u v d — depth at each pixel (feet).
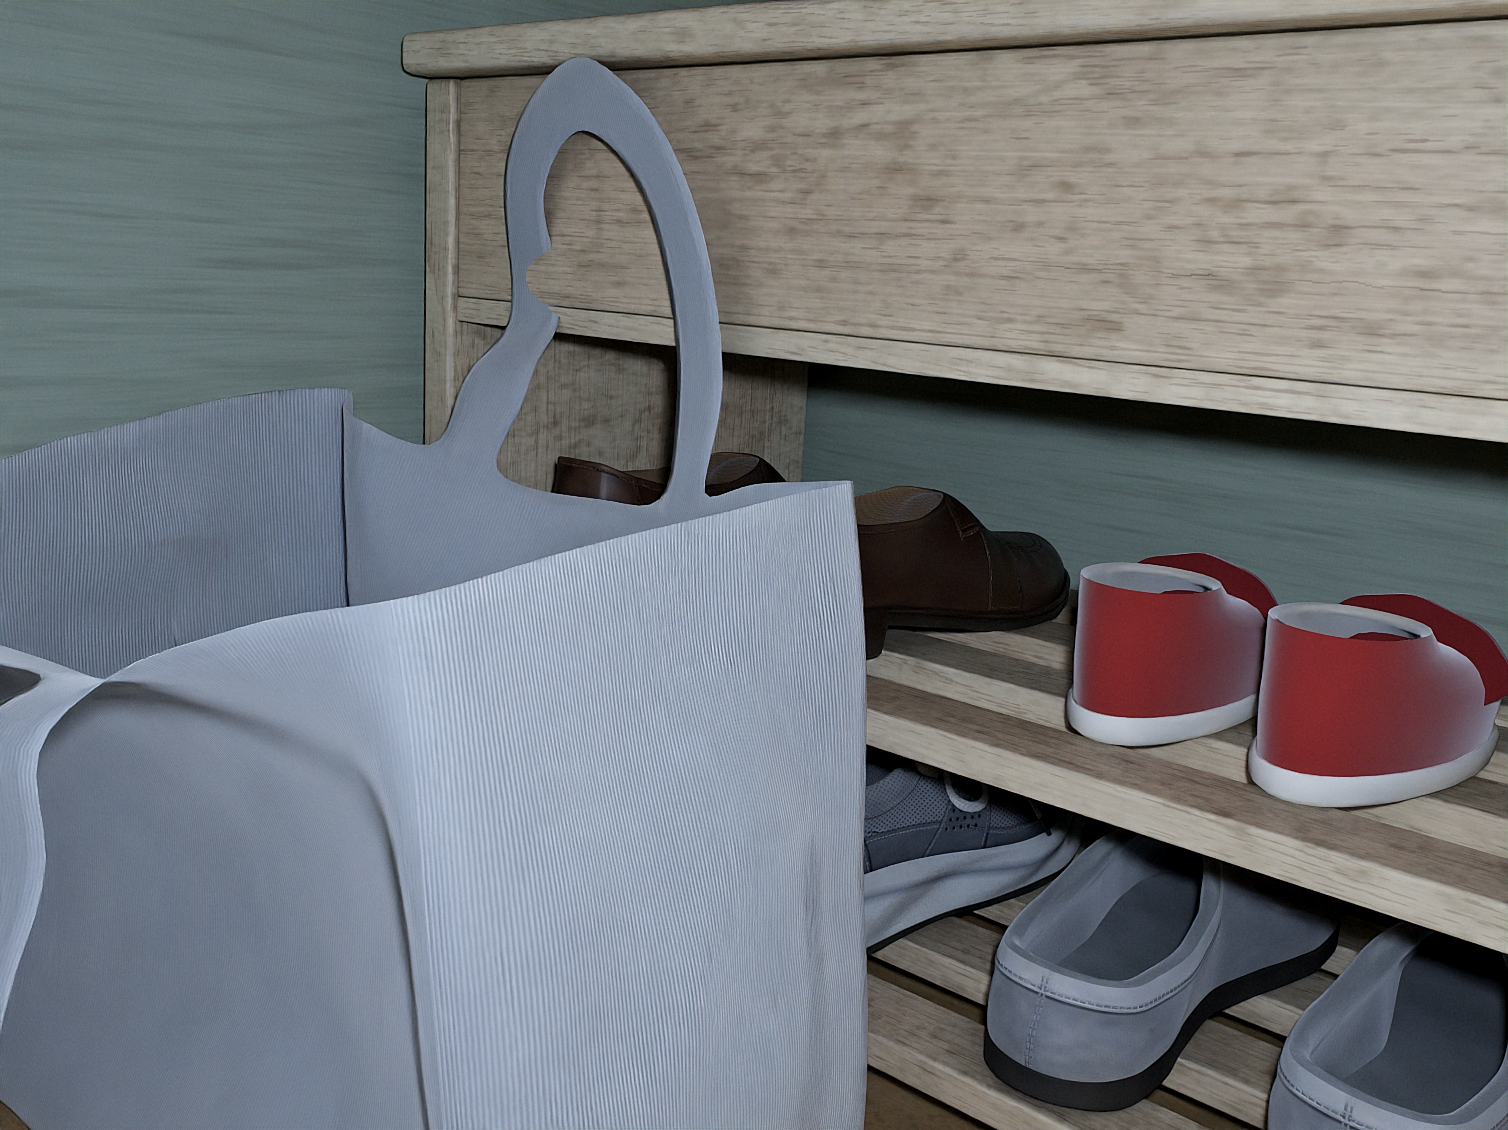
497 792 1.221
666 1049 1.380
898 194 1.757
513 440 2.496
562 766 1.290
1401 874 1.475
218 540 2.167
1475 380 1.358
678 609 1.430
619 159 2.064
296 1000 1.620
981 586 2.308
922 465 2.994
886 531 2.135
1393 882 1.479
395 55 2.352
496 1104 1.263
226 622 2.232
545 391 2.531
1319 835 1.559
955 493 2.949
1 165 1.929
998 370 1.695
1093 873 2.106
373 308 2.406
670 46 1.895
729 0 2.913
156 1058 1.777
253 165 2.199
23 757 1.191
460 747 1.187
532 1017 1.264
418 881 1.201
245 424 2.149
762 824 1.494
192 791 1.703
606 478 2.259
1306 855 1.536
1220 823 1.596
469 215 2.300
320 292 2.325
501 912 1.233
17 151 1.941
